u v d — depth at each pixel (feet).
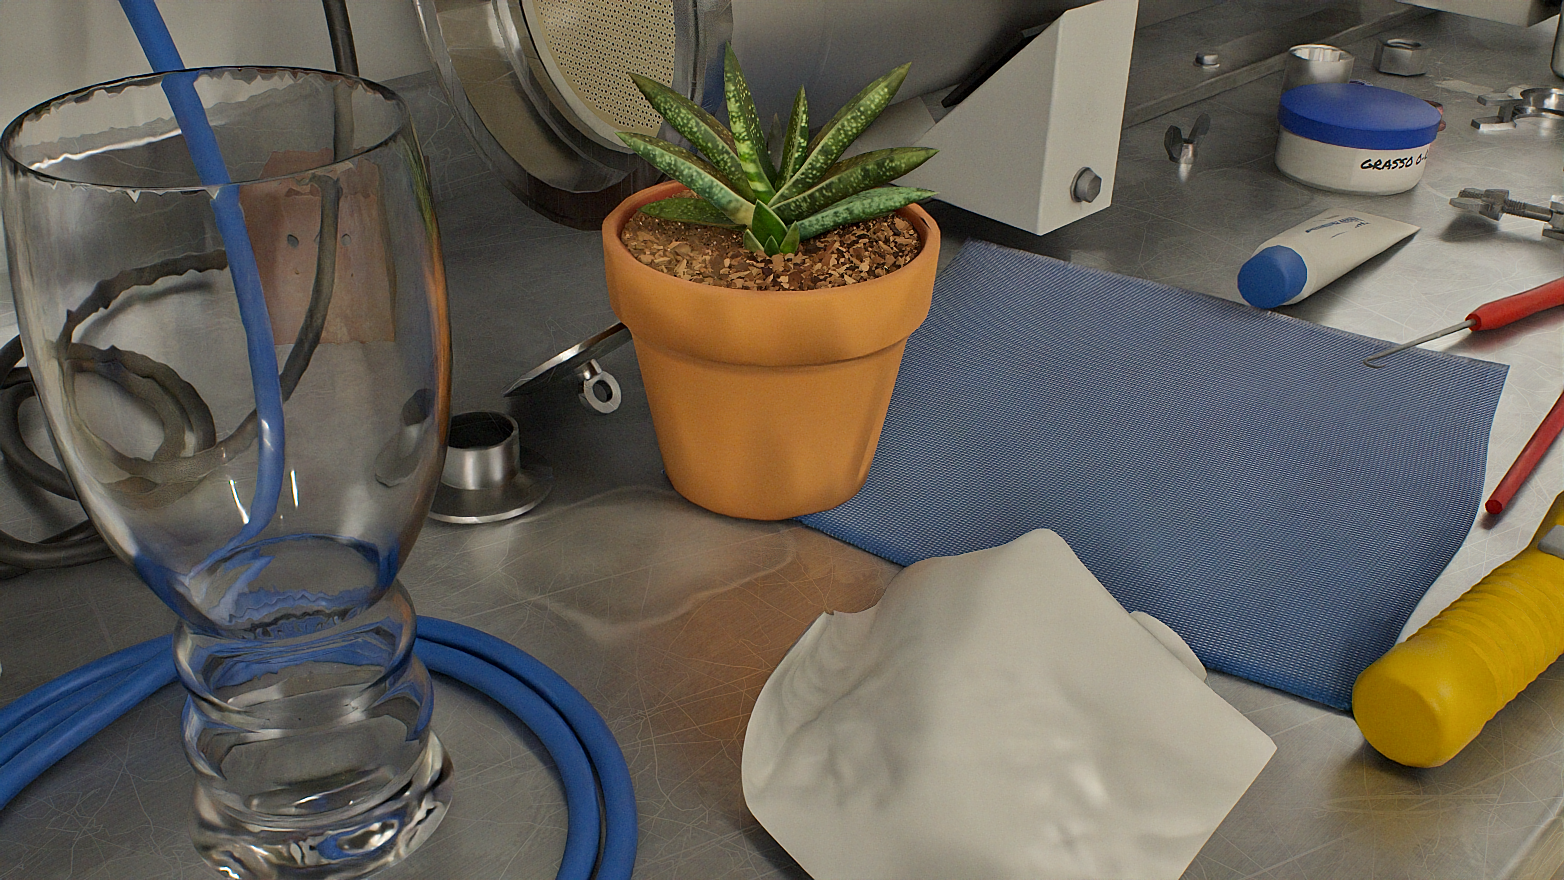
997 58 2.279
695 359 1.547
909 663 1.249
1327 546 1.664
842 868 1.198
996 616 1.214
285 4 2.253
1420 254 2.399
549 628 1.513
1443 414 1.932
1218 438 1.869
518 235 2.383
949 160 2.394
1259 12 3.697
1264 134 2.894
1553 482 1.802
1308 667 1.479
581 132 2.112
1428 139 2.594
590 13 2.056
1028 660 1.199
